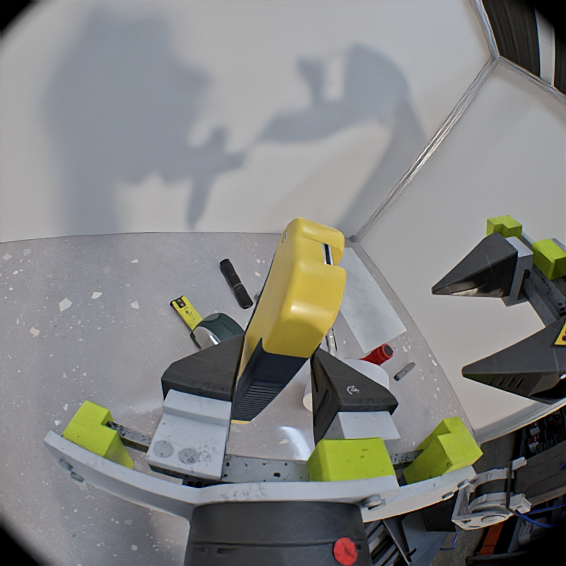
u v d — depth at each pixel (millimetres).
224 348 109
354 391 85
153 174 314
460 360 500
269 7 167
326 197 540
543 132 246
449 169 485
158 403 241
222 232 491
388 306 603
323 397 97
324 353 126
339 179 505
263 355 99
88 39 111
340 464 52
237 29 184
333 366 109
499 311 416
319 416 97
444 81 332
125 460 64
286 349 97
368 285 621
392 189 619
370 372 268
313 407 106
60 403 174
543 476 90
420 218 580
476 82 334
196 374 80
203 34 176
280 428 288
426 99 372
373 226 709
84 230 317
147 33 145
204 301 367
